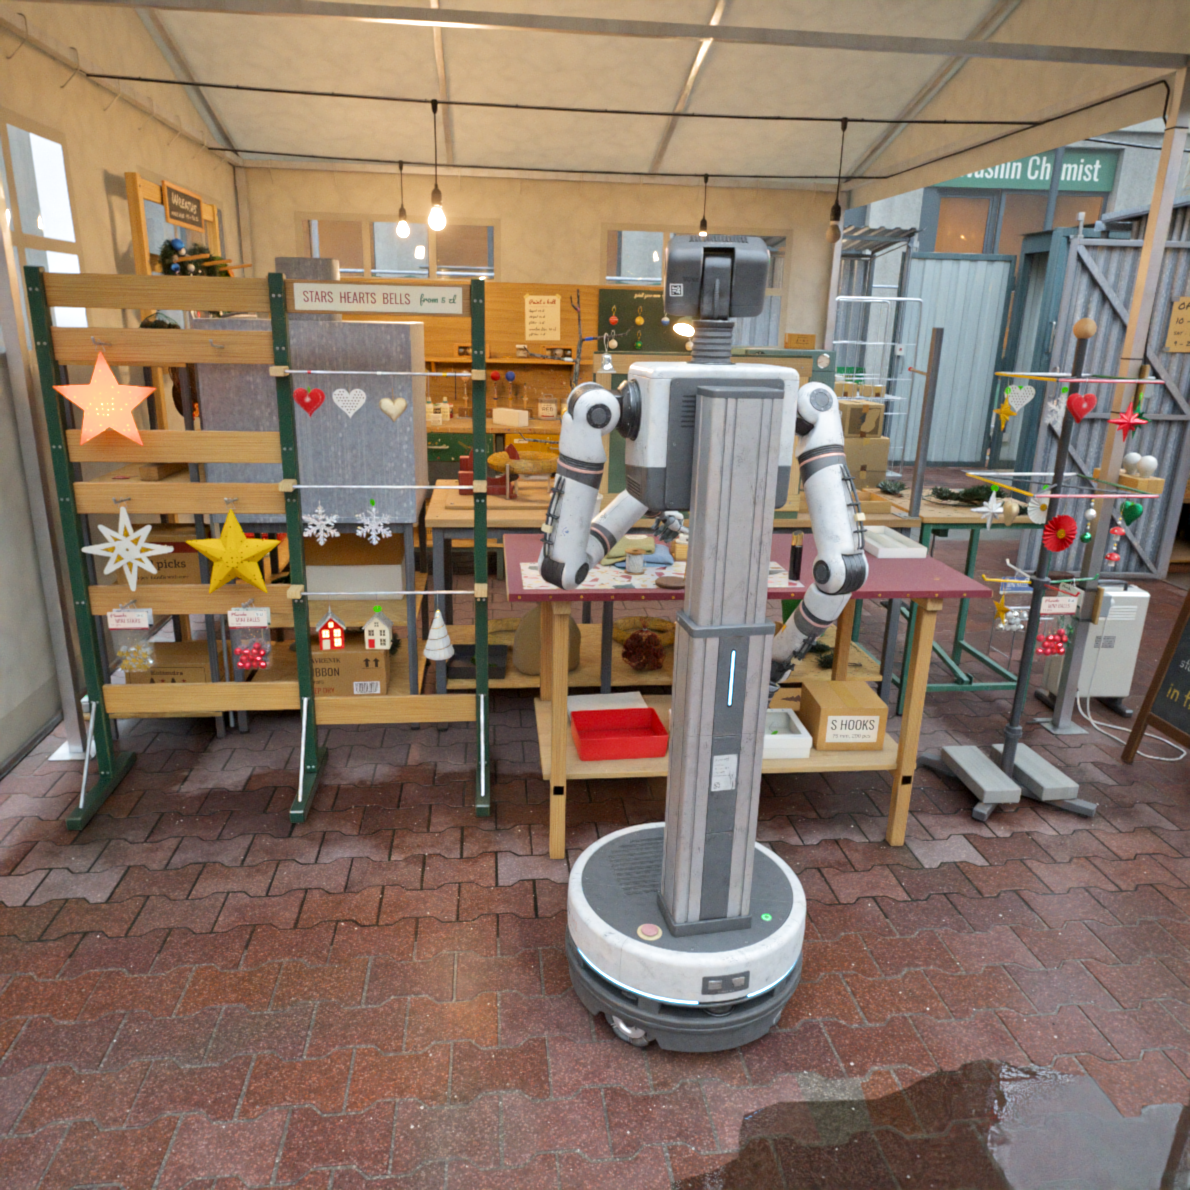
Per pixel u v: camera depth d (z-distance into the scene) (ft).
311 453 9.736
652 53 13.773
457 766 10.004
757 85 14.625
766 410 5.137
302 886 7.849
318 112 15.391
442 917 7.488
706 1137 5.525
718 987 5.829
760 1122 5.642
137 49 12.757
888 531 9.647
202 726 10.821
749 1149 5.456
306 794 9.087
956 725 11.353
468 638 12.224
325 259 9.395
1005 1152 5.481
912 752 8.382
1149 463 10.107
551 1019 6.426
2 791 9.262
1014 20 12.758
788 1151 5.450
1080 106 10.870
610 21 8.512
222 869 8.056
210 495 8.630
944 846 8.695
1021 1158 5.443
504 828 8.818
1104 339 16.830
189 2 8.121
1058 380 7.954
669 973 5.825
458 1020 6.397
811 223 18.483
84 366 10.593
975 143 13.185
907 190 16.041
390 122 15.779
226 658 10.358
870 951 7.212
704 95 15.010
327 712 9.401
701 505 5.308
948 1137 5.572
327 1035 6.237
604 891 6.475
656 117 15.675
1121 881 8.208
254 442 8.528
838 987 6.804
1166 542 17.888
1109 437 10.336
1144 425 17.311
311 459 9.754
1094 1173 5.358
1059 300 22.426
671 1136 5.526
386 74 14.279
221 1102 5.687
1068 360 16.962
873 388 26.415
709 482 5.193
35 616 9.426
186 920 7.374
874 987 6.815
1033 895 7.970
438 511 10.383
